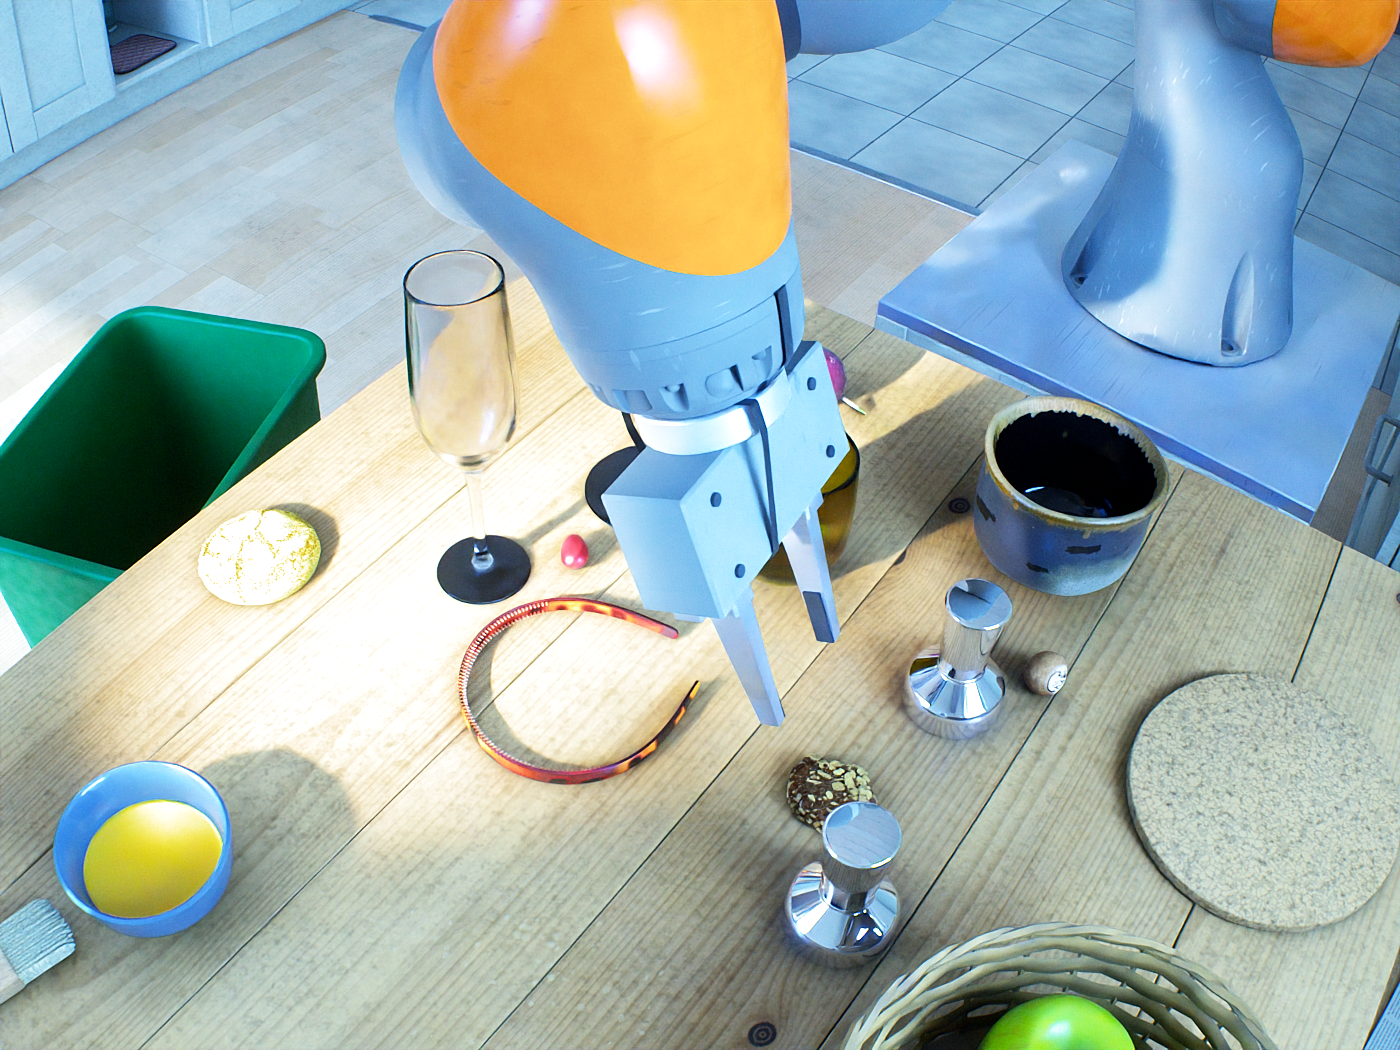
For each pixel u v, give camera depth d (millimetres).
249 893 634
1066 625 787
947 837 677
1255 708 731
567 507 845
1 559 1182
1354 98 3234
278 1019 585
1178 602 803
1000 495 758
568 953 623
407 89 496
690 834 675
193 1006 584
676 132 434
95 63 2598
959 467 886
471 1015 595
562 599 776
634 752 711
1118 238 1127
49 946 586
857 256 2427
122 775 631
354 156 2661
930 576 813
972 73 3063
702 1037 593
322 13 3211
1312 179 2821
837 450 613
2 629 1704
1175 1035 554
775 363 513
